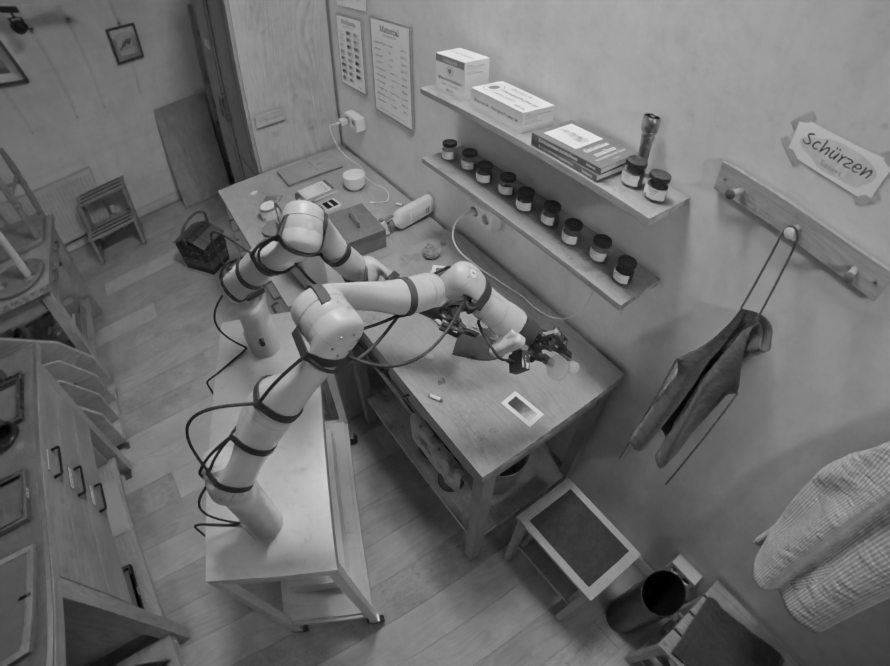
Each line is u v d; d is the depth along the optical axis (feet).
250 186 7.350
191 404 7.813
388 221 6.297
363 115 7.154
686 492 4.653
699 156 3.048
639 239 3.896
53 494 3.899
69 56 8.284
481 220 5.499
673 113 3.056
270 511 3.390
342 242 3.580
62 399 5.240
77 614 3.485
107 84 9.145
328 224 3.386
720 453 4.031
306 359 2.405
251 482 2.874
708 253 3.355
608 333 4.755
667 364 4.220
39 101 8.418
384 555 6.233
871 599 2.453
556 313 5.354
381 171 7.503
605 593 5.814
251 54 6.252
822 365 2.810
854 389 2.630
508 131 3.869
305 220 3.085
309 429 4.271
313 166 7.639
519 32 3.858
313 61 6.939
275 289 6.131
